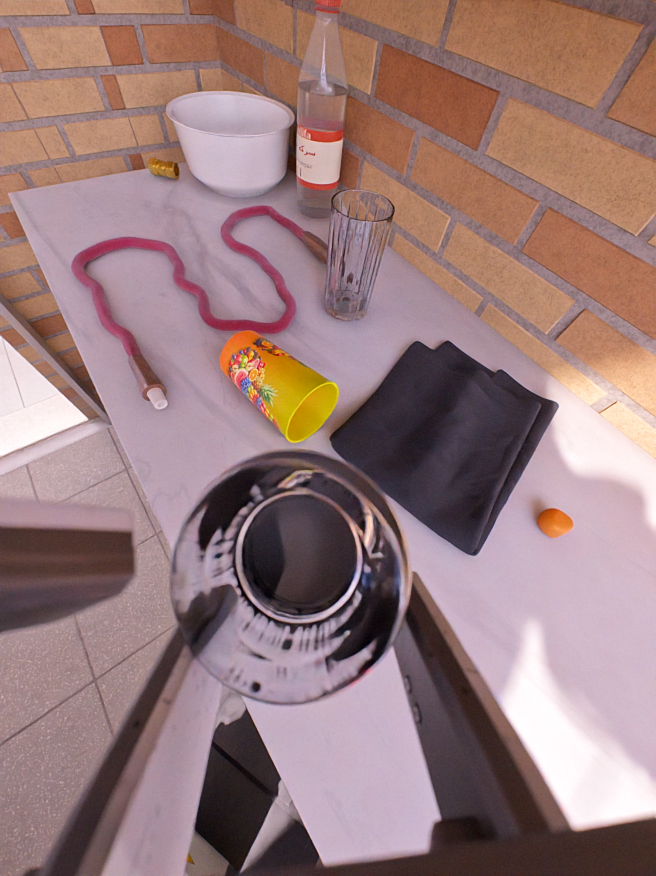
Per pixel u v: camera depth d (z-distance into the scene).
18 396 1.309
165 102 0.735
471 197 0.434
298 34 0.529
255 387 0.329
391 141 0.489
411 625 0.073
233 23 0.639
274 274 0.493
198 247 0.534
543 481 0.370
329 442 0.369
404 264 0.567
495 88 0.358
